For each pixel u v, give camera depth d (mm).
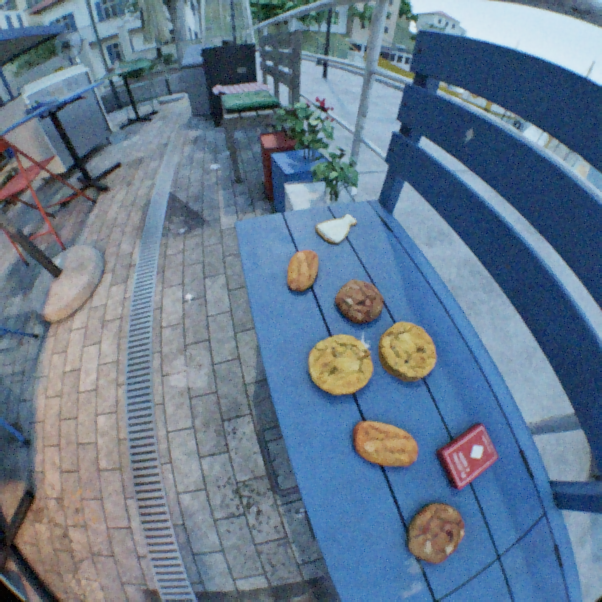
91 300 848
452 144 321
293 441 290
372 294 410
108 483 476
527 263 257
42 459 450
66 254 898
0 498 288
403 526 223
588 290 179
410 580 173
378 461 265
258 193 1321
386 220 570
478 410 316
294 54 852
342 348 351
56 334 734
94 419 583
